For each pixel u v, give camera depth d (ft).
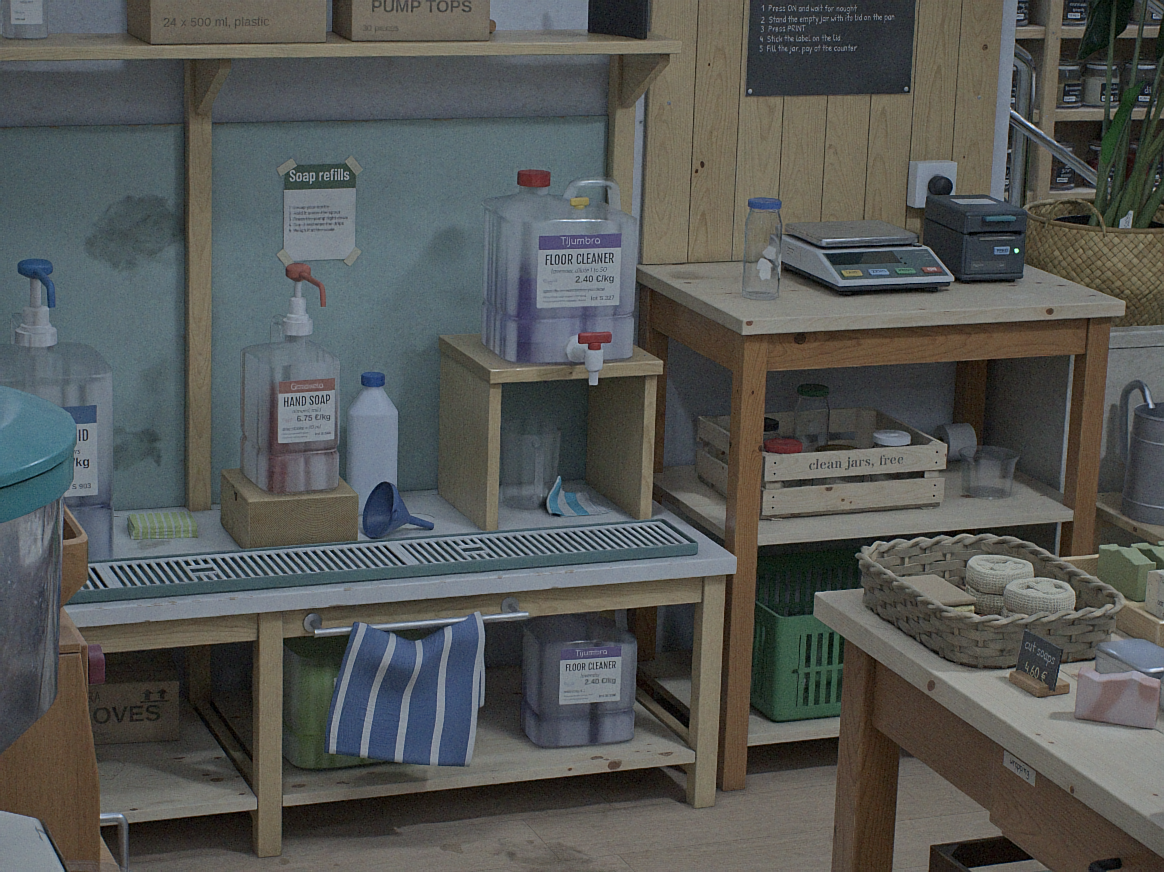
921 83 17.440
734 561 15.737
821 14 17.071
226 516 15.868
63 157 15.622
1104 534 17.531
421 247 16.501
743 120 17.070
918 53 17.383
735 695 16.254
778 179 17.250
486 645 17.364
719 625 15.878
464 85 16.438
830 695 16.652
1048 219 17.625
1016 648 10.716
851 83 17.254
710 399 17.506
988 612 11.301
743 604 16.127
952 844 11.689
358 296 16.435
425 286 16.569
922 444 16.871
